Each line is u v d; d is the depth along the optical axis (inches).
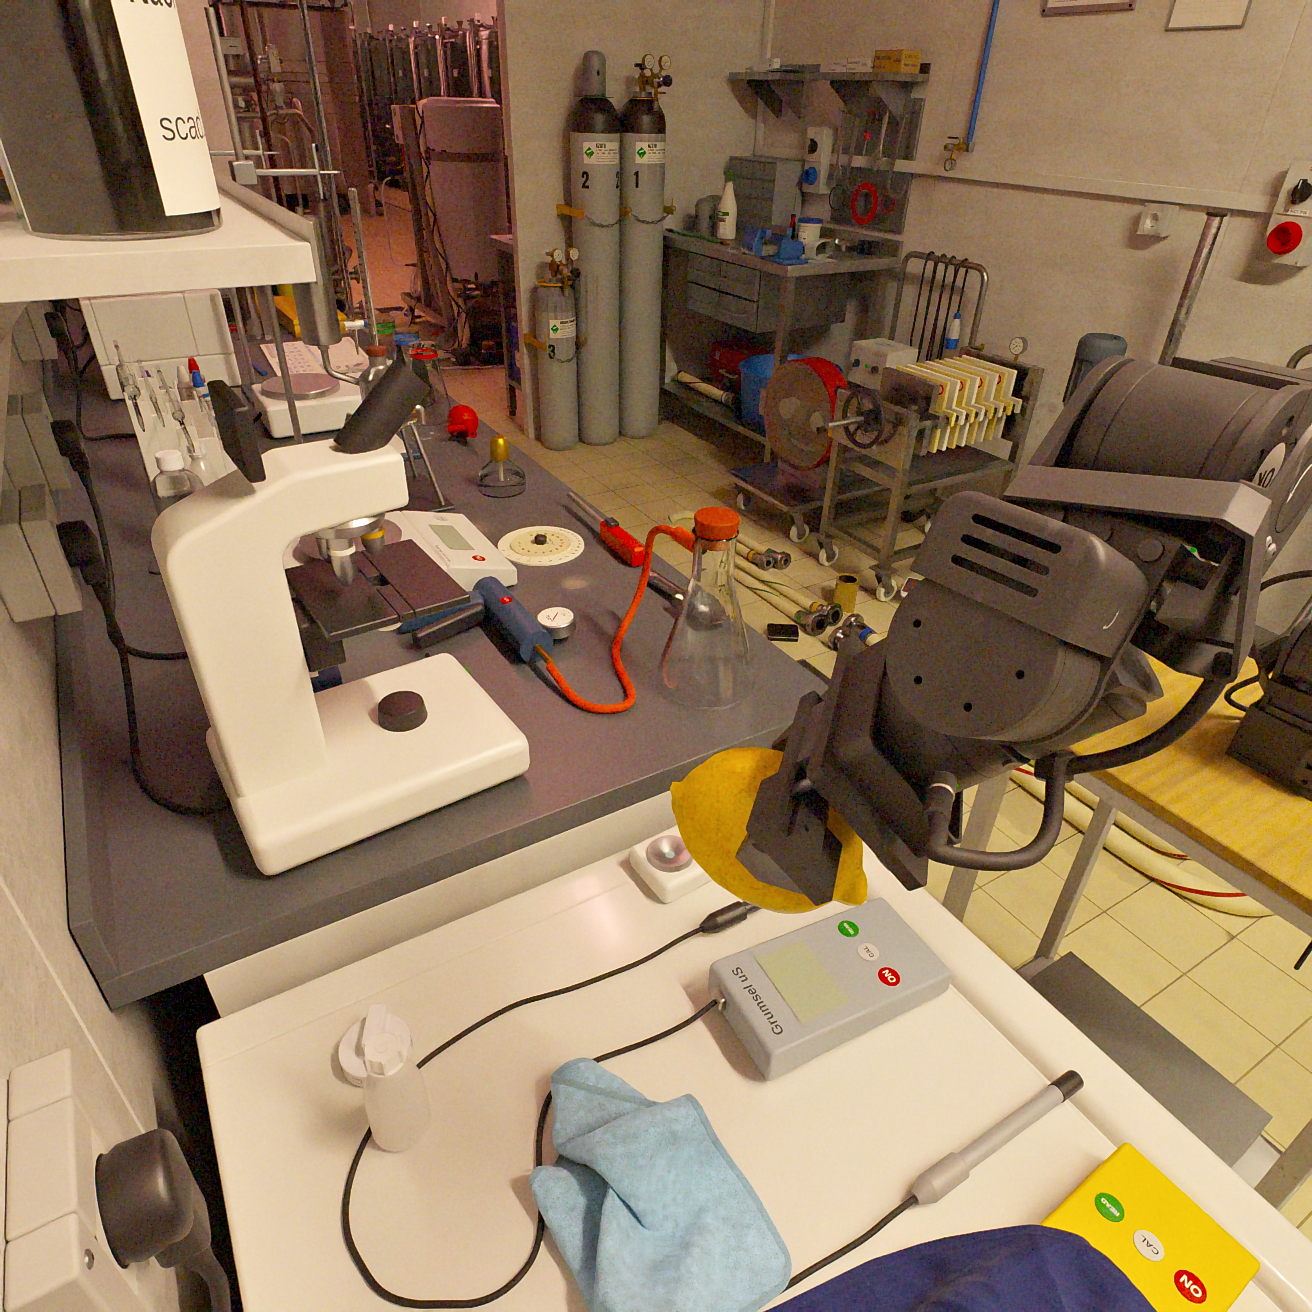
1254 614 11.59
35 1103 11.45
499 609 38.73
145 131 17.17
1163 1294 18.83
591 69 132.57
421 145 204.20
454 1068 24.06
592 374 155.85
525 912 28.68
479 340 229.77
